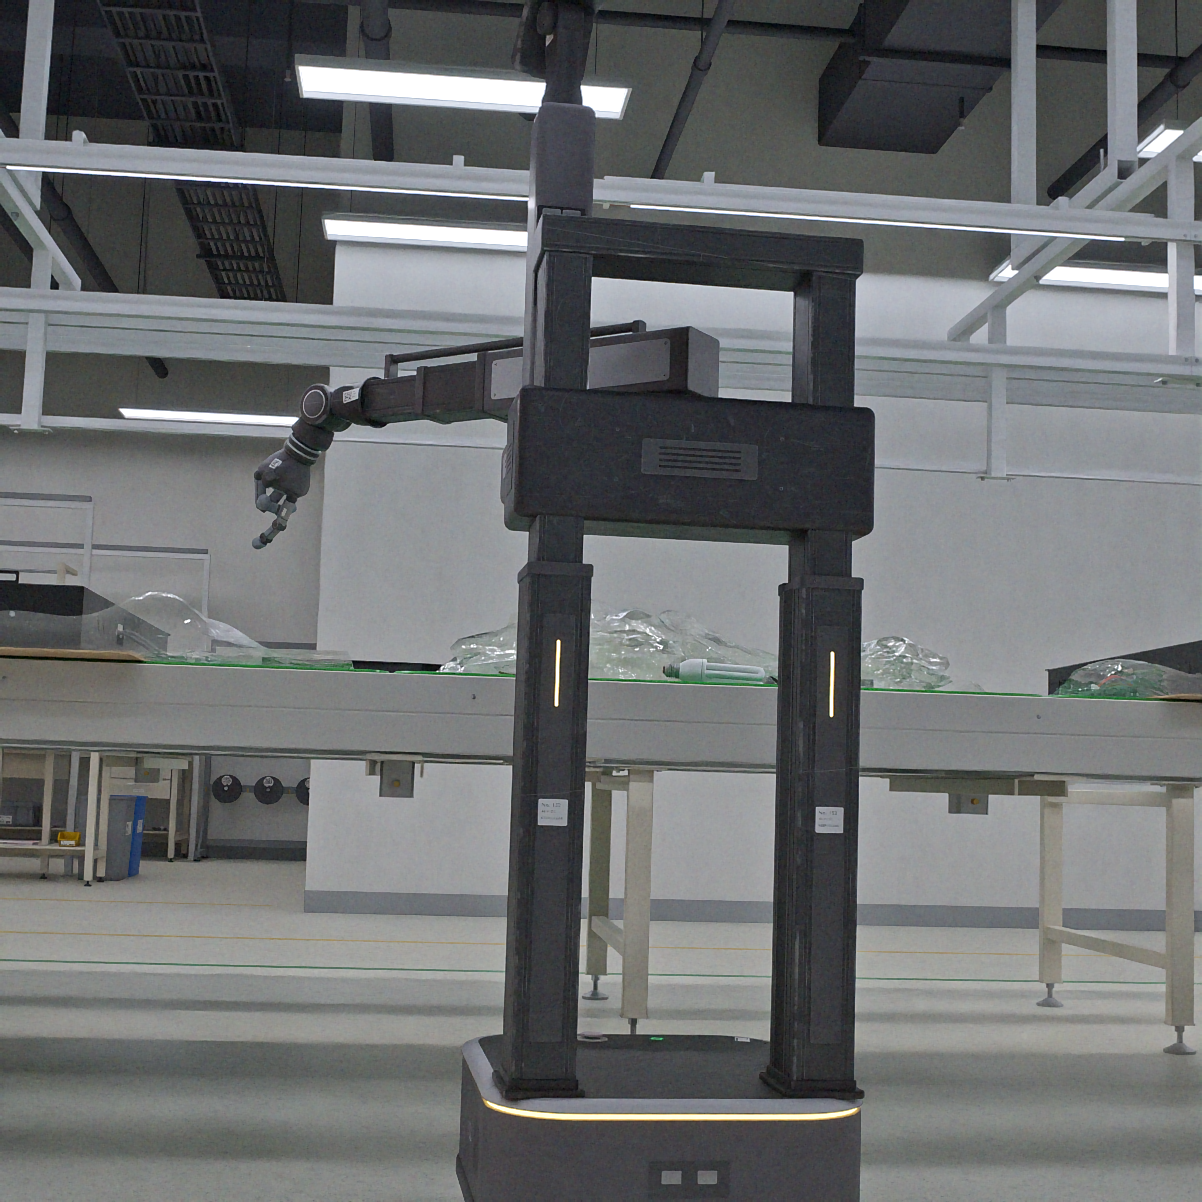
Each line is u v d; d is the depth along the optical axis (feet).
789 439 7.223
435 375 8.709
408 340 14.555
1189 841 14.063
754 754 9.161
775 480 7.196
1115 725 9.386
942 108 25.709
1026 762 9.313
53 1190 8.291
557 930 6.838
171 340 15.178
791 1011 6.998
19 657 8.867
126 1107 10.391
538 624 6.953
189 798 39.810
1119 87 12.347
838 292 7.337
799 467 7.218
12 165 10.502
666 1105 6.733
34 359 14.081
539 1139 6.675
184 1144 9.423
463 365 8.619
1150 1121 10.943
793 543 7.441
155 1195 8.271
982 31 23.040
